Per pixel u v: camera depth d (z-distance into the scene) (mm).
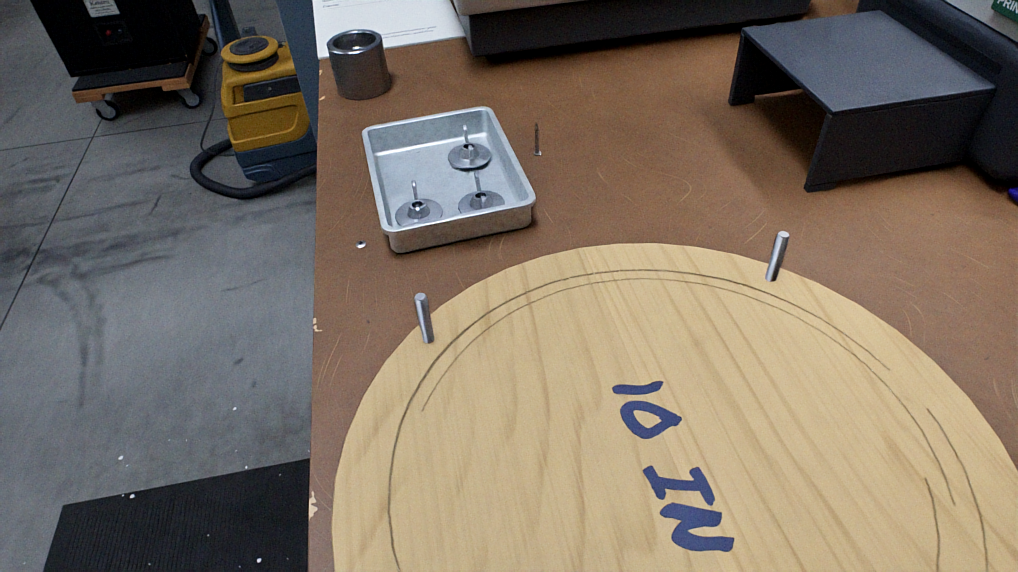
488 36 562
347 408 331
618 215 430
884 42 456
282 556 1205
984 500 268
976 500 268
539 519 272
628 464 288
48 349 1603
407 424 308
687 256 381
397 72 588
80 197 2058
